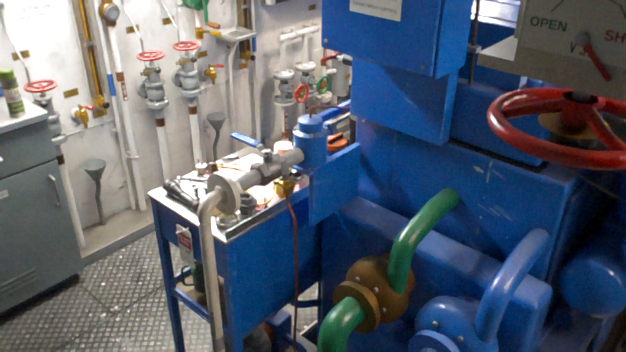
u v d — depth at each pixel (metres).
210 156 3.588
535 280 1.489
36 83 2.519
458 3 1.265
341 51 1.456
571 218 1.456
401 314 1.603
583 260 1.471
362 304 1.538
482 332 1.385
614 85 0.578
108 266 2.789
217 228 1.613
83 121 2.729
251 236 1.648
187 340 2.374
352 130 1.999
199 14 3.016
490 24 1.422
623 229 1.562
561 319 1.628
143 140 3.155
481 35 1.449
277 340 2.209
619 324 2.922
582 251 1.521
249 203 1.659
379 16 1.335
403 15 1.290
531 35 0.615
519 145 0.615
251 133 3.803
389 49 1.351
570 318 1.606
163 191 1.784
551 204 1.426
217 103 3.480
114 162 3.060
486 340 1.395
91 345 2.346
